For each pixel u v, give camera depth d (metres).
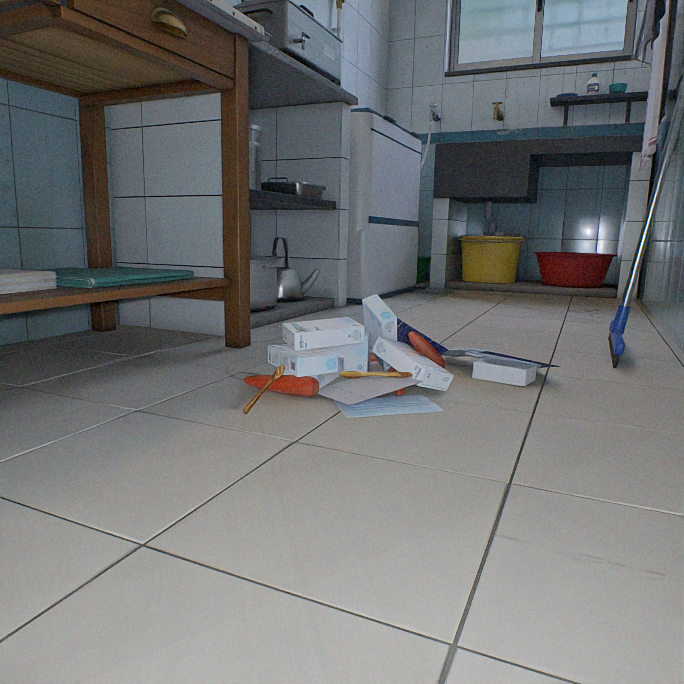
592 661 0.387
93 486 0.642
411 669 0.378
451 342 1.571
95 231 1.570
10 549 0.510
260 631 0.413
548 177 3.372
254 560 0.504
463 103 3.507
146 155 1.599
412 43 3.576
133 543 0.526
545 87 3.295
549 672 0.378
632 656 0.392
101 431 0.820
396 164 2.577
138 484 0.650
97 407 0.930
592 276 2.970
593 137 2.744
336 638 0.407
